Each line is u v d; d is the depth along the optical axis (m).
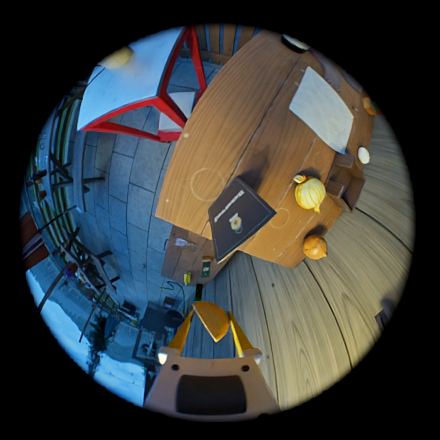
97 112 0.107
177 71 0.441
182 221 0.278
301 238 0.304
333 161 0.176
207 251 0.865
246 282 0.697
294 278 0.391
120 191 1.116
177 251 0.874
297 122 0.150
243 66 0.087
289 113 0.142
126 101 0.120
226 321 0.136
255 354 0.055
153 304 2.888
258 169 0.214
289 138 0.173
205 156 0.204
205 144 0.191
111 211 1.255
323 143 0.161
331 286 0.222
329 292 0.218
